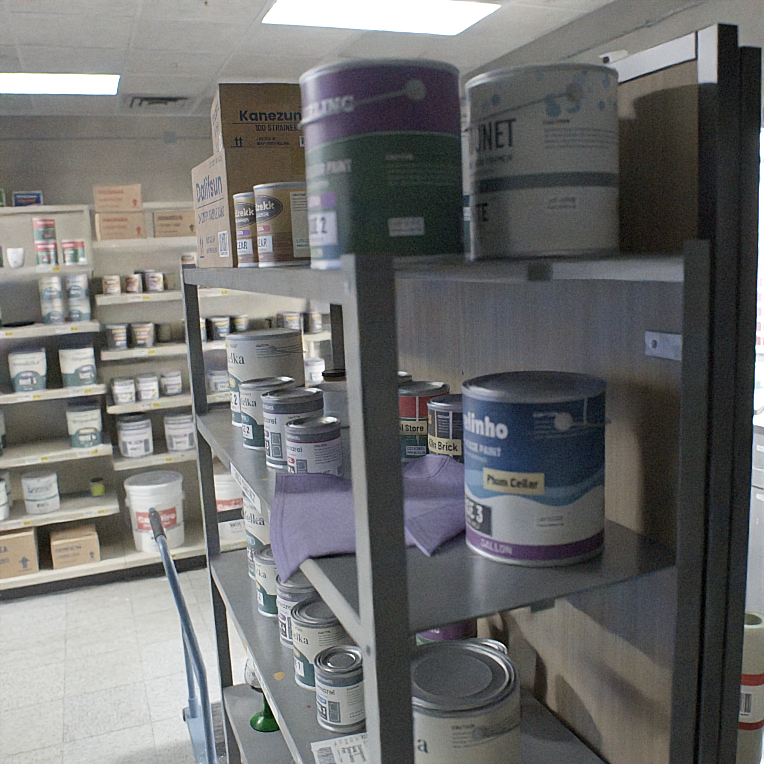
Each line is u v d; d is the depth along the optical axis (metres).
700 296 0.776
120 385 3.863
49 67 4.602
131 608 3.622
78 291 3.840
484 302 1.251
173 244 4.253
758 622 1.074
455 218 0.763
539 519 0.826
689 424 0.794
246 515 1.684
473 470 0.870
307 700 1.221
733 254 0.785
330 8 3.813
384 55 4.792
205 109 6.200
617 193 0.812
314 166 0.755
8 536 3.724
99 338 4.153
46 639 3.340
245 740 1.690
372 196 0.723
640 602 0.954
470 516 0.889
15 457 3.739
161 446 4.212
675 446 0.868
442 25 4.197
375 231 0.729
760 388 3.495
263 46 4.447
